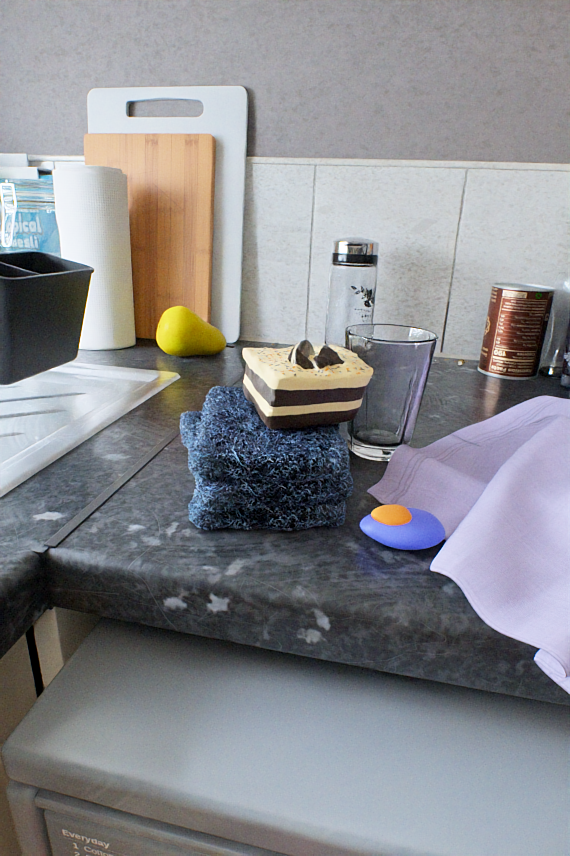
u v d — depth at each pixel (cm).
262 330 83.3
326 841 22.4
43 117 79.8
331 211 75.1
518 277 72.8
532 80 65.3
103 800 24.7
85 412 53.3
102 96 76.0
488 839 22.2
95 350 74.1
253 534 31.9
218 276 79.2
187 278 78.2
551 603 26.0
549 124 66.6
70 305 53.1
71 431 44.9
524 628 24.4
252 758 25.3
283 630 27.6
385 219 73.9
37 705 27.6
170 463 40.7
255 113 73.4
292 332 82.4
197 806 23.4
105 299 72.0
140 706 27.8
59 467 39.4
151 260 78.7
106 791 24.4
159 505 34.7
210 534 31.7
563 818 23.1
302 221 76.4
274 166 74.6
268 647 28.2
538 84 65.3
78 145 80.2
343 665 31.0
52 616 31.7
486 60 65.6
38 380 62.8
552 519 31.0
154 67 74.1
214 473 31.2
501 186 69.4
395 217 73.5
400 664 26.7
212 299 80.3
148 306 80.5
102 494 35.6
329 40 68.5
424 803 23.5
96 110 76.7
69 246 69.6
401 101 69.2
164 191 75.9
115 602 29.5
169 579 28.2
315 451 32.6
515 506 31.4
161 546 30.4
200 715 27.4
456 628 25.5
